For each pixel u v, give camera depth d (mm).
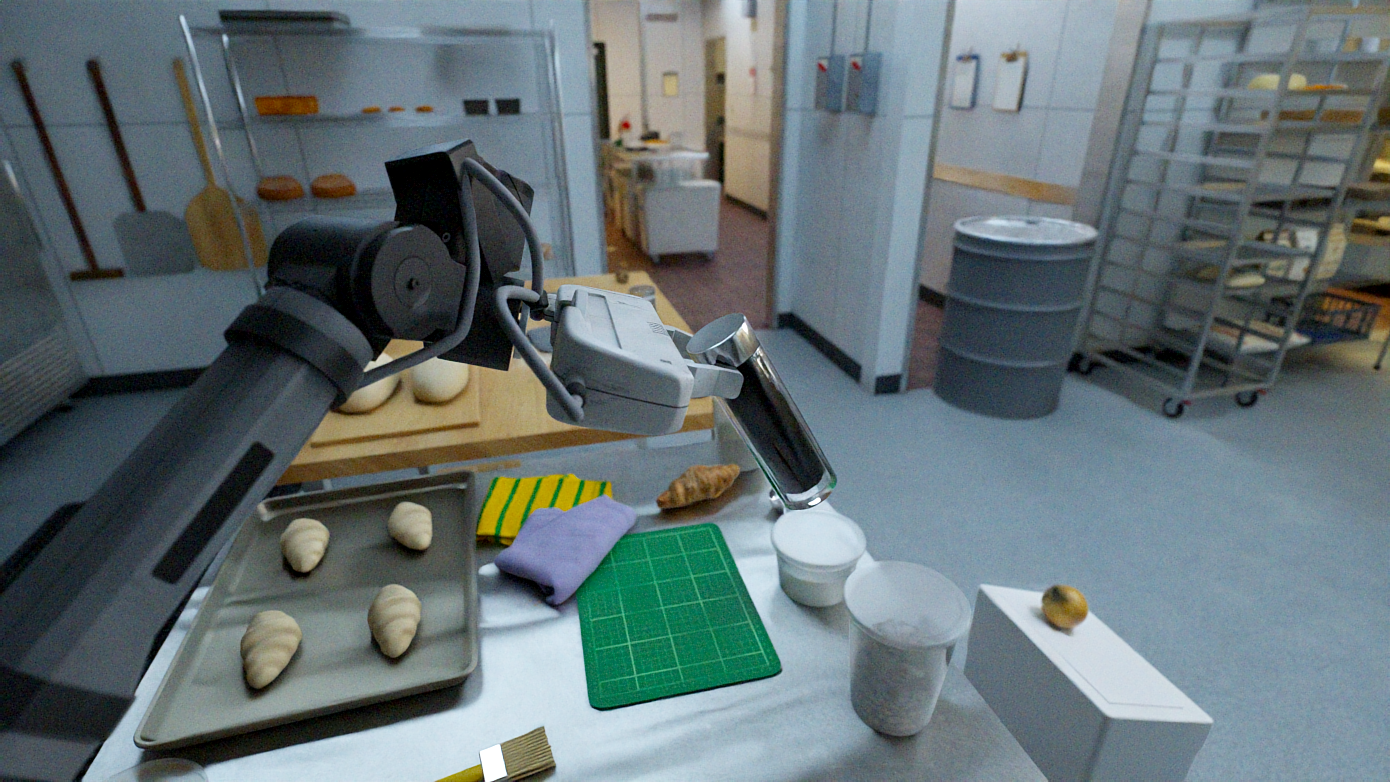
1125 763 1079
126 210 3399
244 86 3319
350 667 782
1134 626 2061
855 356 3745
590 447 3115
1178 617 2094
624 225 7245
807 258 4215
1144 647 1985
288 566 949
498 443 1297
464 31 3139
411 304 341
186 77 3248
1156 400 3503
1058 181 3758
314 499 1080
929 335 4432
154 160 3346
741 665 778
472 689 756
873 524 2550
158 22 3141
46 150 3190
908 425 3279
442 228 382
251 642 777
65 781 241
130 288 3539
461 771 655
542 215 3913
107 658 248
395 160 381
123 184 3354
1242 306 4018
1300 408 3400
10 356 3051
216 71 3268
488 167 395
